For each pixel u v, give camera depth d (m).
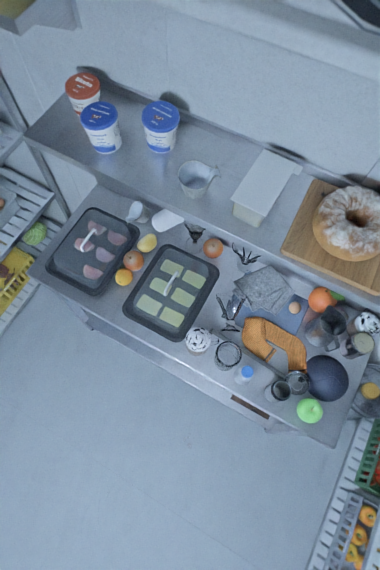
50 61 1.074
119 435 1.958
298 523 1.802
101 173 0.922
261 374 1.219
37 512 1.819
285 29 0.340
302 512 1.820
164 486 1.864
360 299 0.797
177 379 2.073
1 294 1.915
